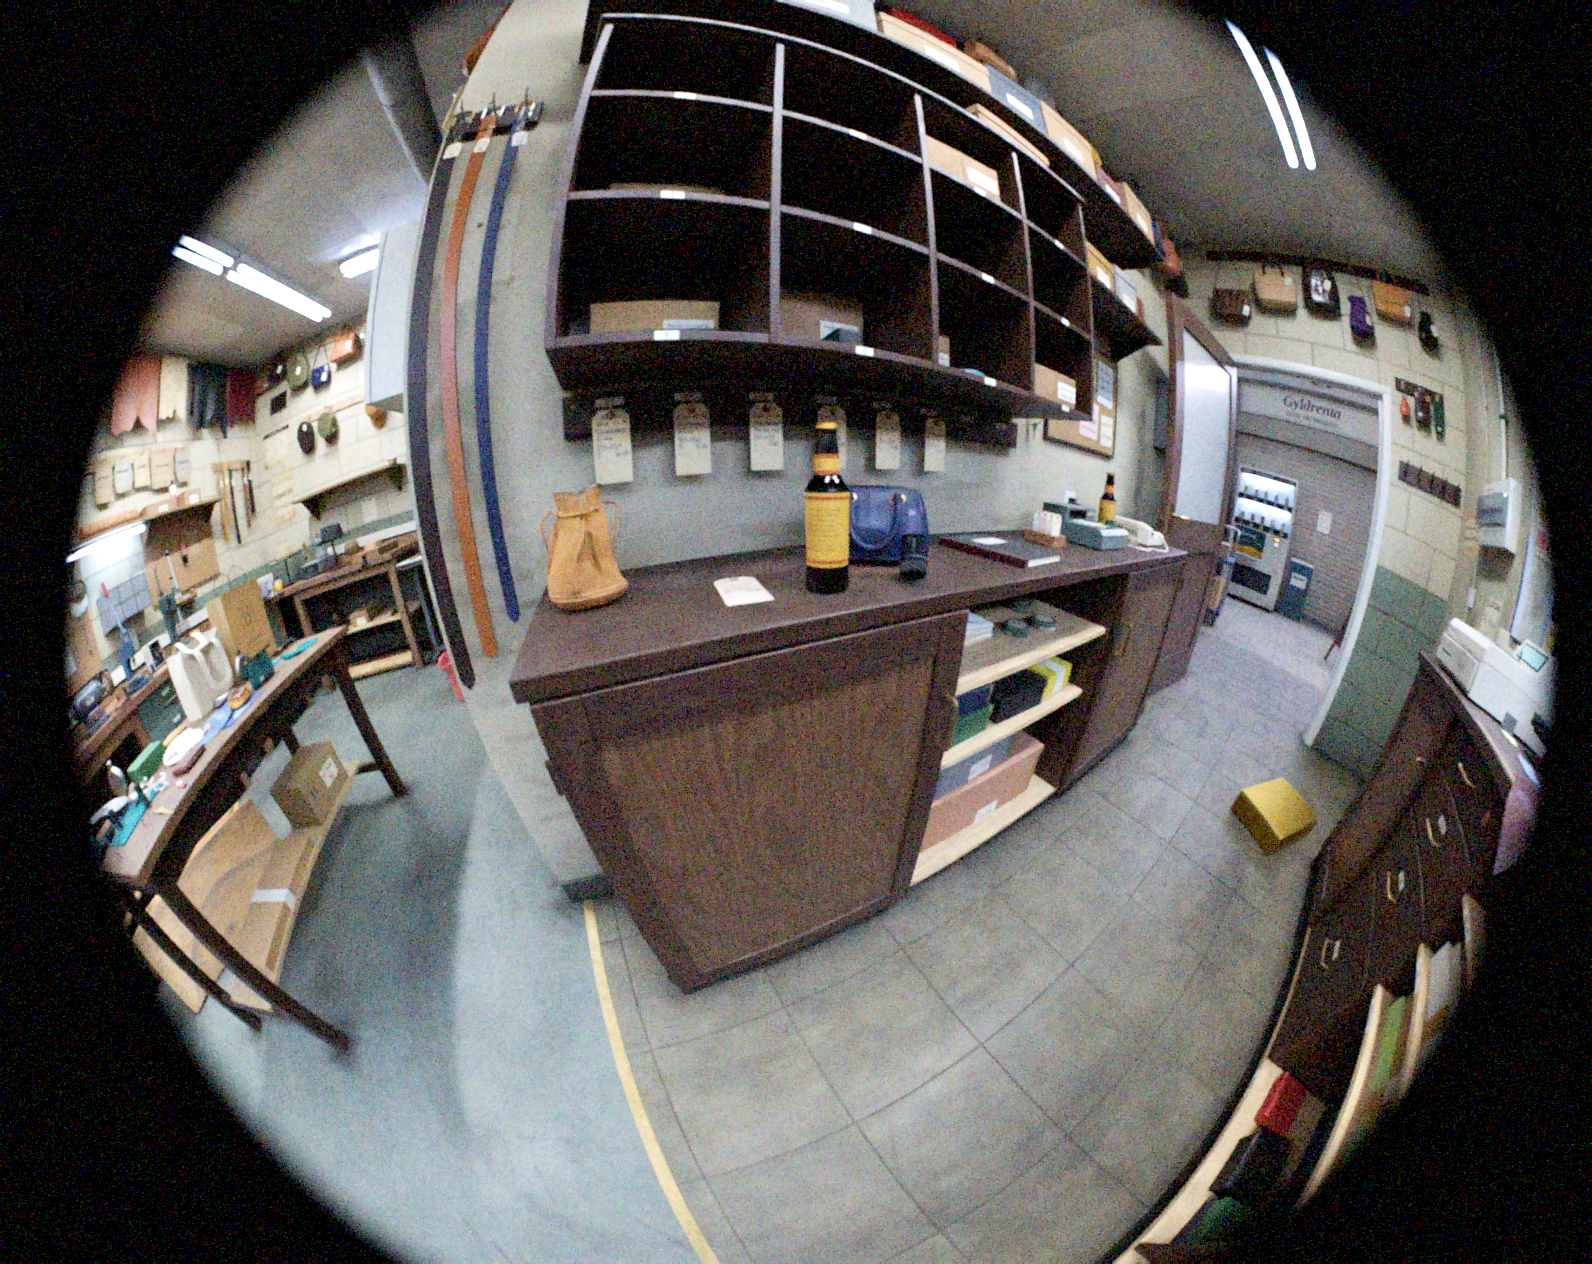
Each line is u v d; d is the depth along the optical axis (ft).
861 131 1.444
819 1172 1.210
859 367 1.979
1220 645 8.206
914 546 1.995
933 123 1.257
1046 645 2.959
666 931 1.962
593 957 2.644
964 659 2.765
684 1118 1.527
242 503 3.328
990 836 3.638
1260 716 5.163
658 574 2.280
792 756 1.895
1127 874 3.170
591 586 1.703
